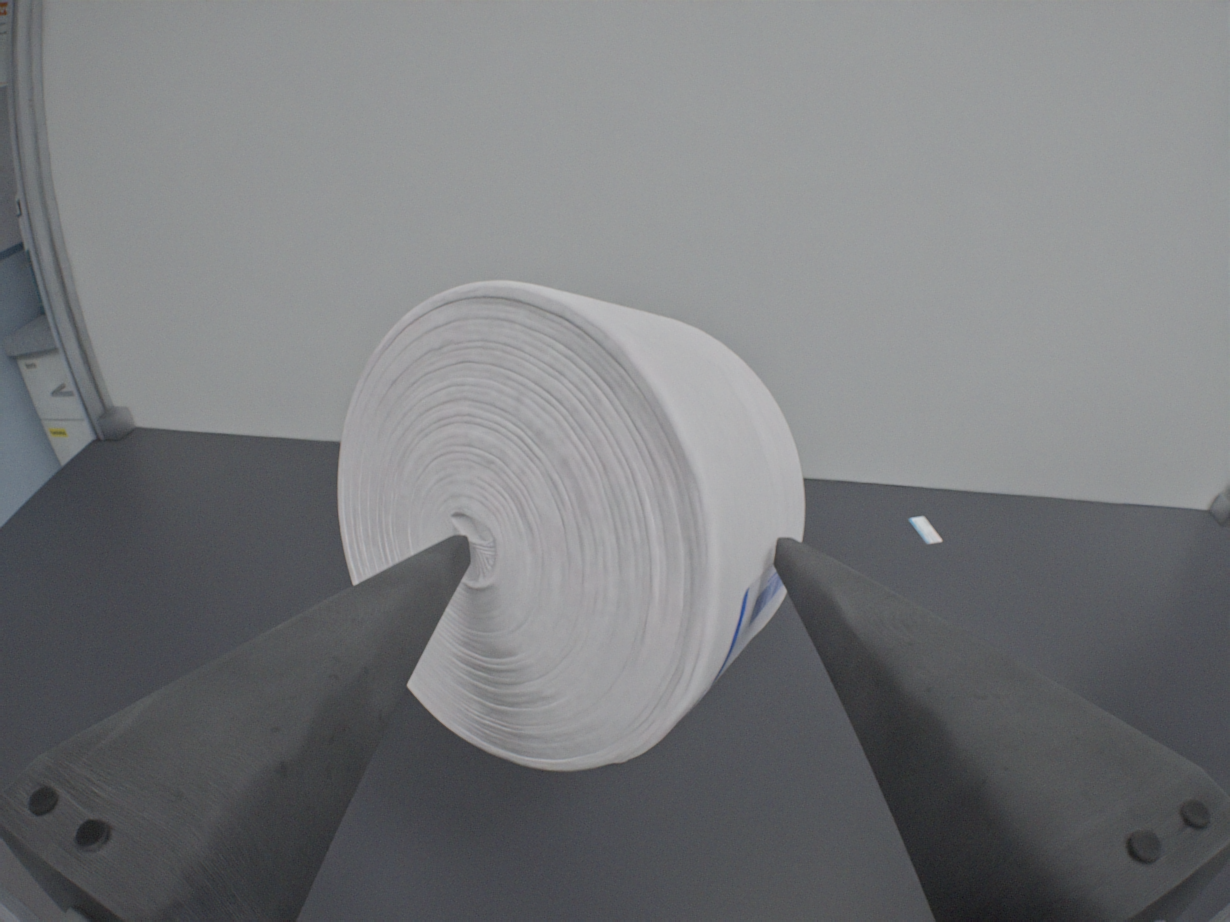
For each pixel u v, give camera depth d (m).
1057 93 0.265
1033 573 0.393
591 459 0.118
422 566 0.110
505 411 0.128
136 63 0.296
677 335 0.145
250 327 0.471
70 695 0.249
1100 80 0.244
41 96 0.287
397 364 0.148
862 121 0.321
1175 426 0.407
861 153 0.336
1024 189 0.321
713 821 0.249
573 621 0.124
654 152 0.358
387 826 0.235
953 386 0.434
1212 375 0.360
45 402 0.666
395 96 0.341
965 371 0.424
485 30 0.309
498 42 0.315
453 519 0.141
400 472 0.152
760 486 0.131
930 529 0.445
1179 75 0.206
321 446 0.537
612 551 0.117
